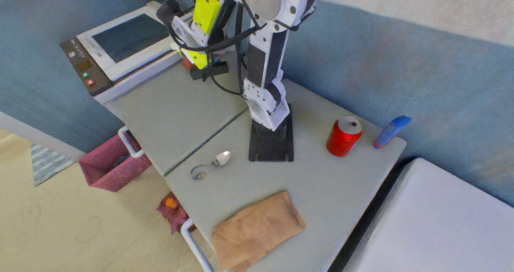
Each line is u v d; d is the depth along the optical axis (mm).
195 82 719
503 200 473
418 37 383
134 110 664
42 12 886
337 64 564
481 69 347
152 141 575
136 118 640
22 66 933
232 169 493
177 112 636
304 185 449
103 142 1433
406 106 495
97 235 1261
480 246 372
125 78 744
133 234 1241
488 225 390
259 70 322
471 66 354
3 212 1430
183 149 546
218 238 385
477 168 467
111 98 738
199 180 485
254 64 318
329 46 543
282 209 399
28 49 917
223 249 372
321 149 499
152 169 1510
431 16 349
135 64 747
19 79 949
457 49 352
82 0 956
